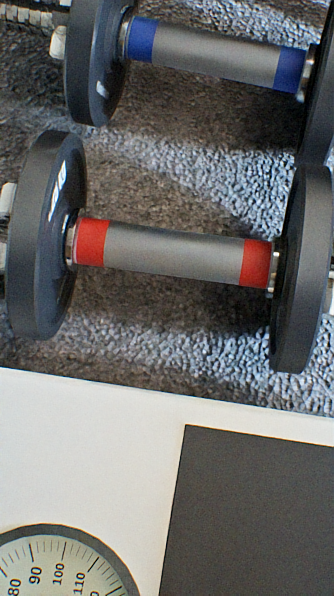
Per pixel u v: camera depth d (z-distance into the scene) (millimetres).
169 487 424
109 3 472
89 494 422
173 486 424
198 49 488
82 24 443
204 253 444
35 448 429
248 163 543
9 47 567
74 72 456
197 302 510
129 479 425
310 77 481
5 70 561
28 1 497
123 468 427
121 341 500
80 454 428
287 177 540
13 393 438
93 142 544
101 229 447
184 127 550
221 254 444
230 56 488
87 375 492
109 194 532
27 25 498
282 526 418
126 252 445
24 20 496
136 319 505
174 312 507
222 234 525
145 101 556
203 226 527
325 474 427
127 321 504
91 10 441
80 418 435
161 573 410
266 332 505
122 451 430
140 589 408
